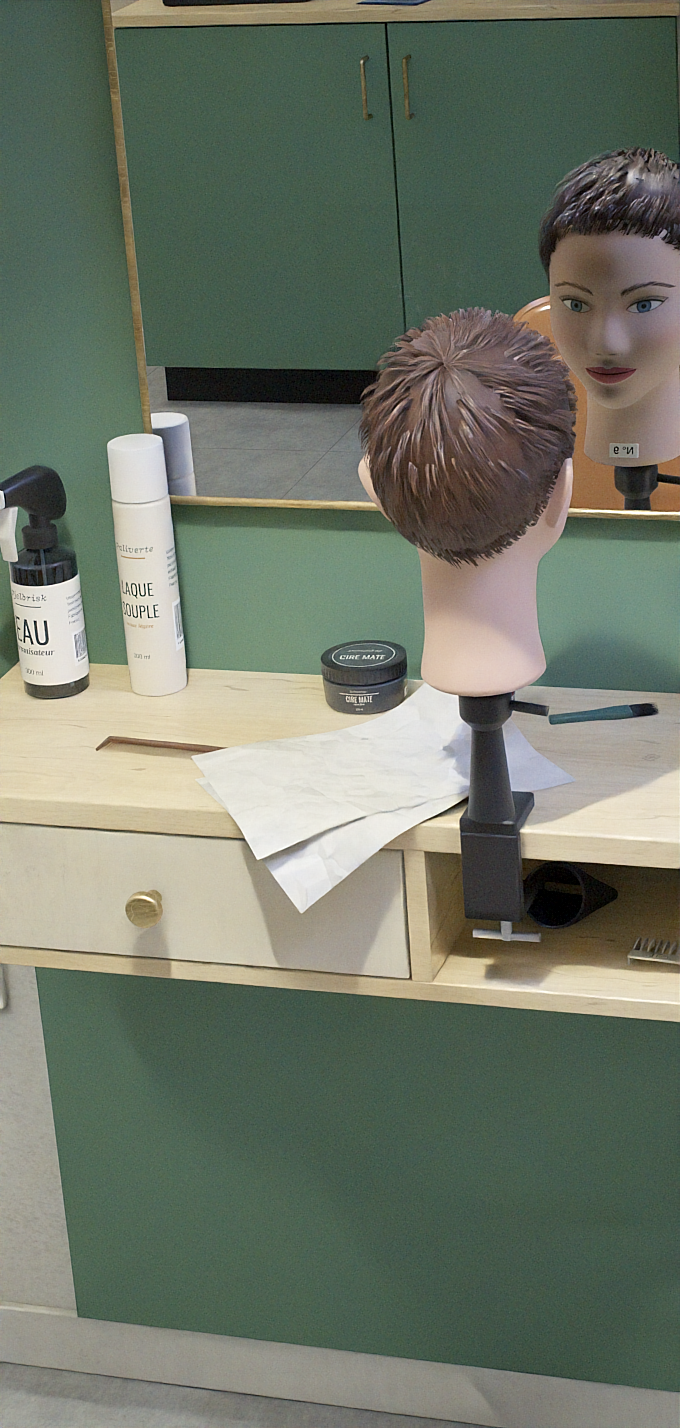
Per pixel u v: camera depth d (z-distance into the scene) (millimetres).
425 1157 2837
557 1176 2799
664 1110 2735
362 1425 2967
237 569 2655
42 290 2608
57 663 2643
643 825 2317
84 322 2607
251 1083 2866
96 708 2631
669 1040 2705
